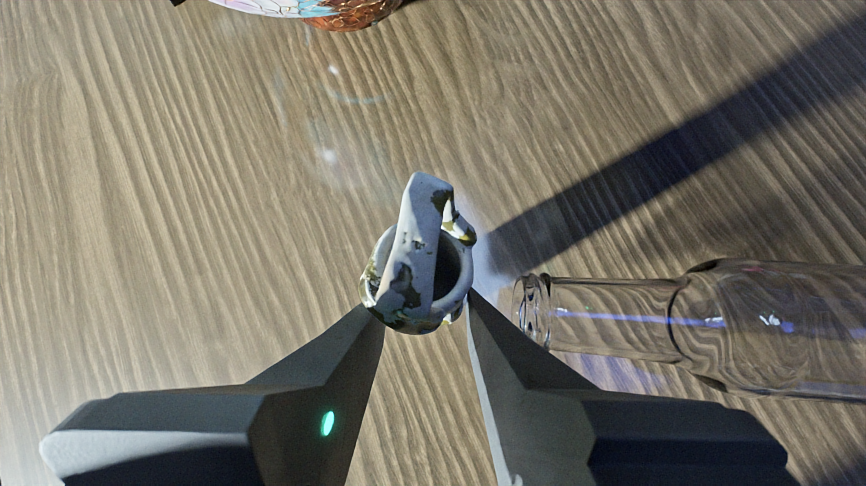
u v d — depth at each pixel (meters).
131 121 0.228
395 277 0.066
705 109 0.211
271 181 0.214
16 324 0.203
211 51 0.236
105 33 0.244
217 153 0.220
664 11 0.226
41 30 0.247
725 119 0.209
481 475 0.175
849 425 0.172
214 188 0.215
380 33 0.233
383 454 0.180
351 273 0.200
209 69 0.233
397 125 0.218
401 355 0.189
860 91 0.208
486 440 0.179
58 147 0.226
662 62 0.219
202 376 0.192
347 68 0.228
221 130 0.223
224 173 0.217
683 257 0.193
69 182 0.221
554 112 0.215
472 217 0.203
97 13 0.248
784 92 0.211
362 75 0.227
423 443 0.180
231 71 0.232
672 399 0.054
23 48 0.244
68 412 0.191
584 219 0.200
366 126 0.219
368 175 0.212
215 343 0.195
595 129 0.211
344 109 0.222
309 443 0.066
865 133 0.203
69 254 0.211
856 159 0.200
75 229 0.214
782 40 0.218
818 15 0.220
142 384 0.193
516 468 0.077
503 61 0.224
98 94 0.233
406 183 0.210
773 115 0.208
